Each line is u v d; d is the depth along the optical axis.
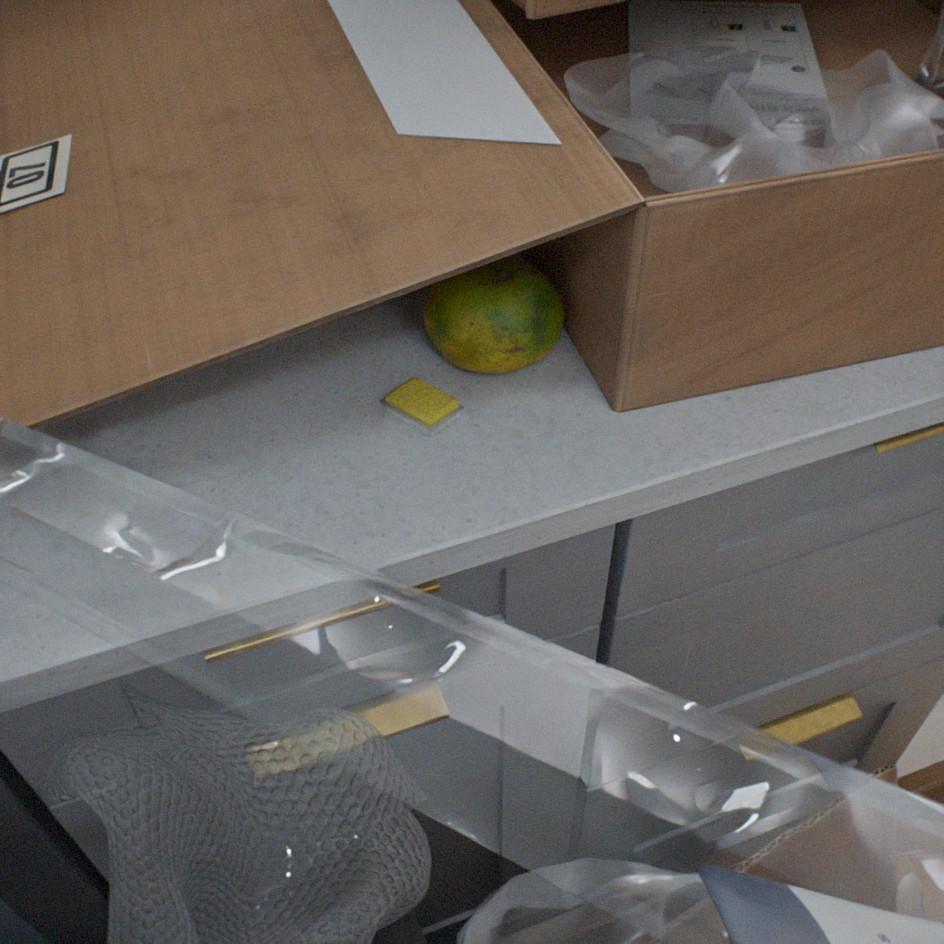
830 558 0.802
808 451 0.621
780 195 0.528
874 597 0.906
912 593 0.931
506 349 0.611
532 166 0.543
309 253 0.539
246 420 0.621
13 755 0.597
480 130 0.573
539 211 0.519
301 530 0.563
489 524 0.565
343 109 0.621
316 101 0.635
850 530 0.780
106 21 0.775
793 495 0.723
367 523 0.566
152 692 0.614
